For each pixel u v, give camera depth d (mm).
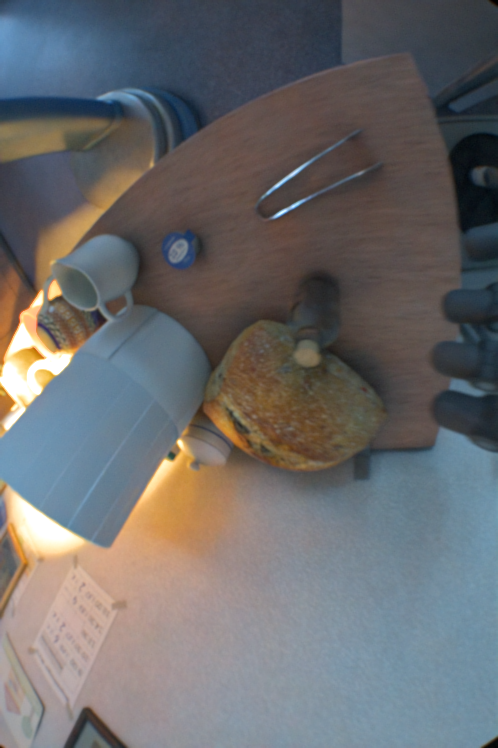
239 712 111
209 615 243
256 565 290
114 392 217
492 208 357
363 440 222
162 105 511
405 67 57
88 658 188
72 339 280
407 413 266
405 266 162
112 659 191
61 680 137
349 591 211
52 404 186
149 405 238
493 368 75
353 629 169
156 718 103
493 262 452
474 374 83
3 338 1525
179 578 306
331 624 185
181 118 587
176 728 90
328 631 179
